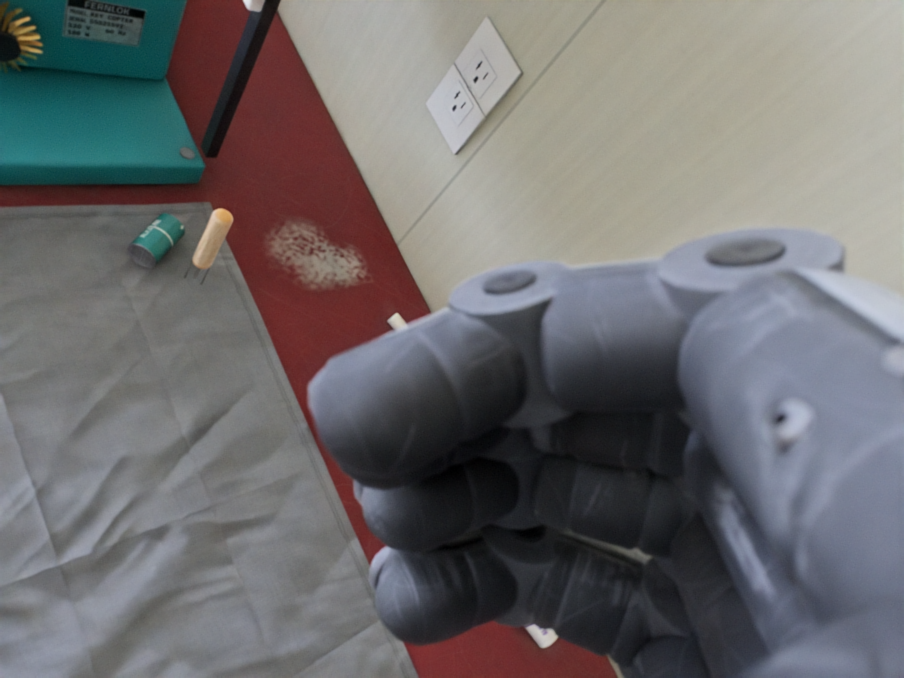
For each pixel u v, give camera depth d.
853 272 0.415
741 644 0.061
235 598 0.460
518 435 0.073
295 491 0.525
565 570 0.087
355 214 0.724
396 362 0.051
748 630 0.061
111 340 0.495
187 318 0.541
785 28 0.415
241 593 0.464
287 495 0.519
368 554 0.537
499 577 0.086
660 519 0.077
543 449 0.073
